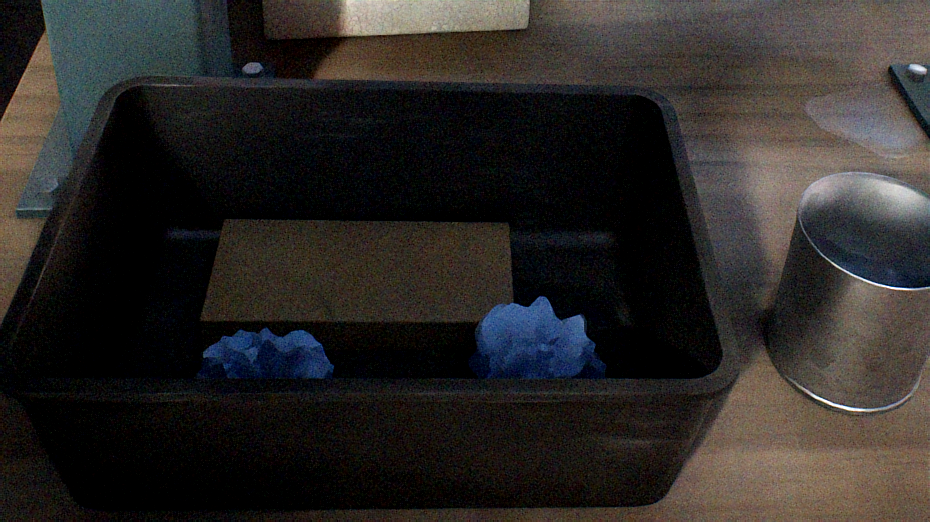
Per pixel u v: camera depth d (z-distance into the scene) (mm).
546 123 505
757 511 423
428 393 358
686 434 388
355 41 669
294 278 478
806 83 663
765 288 521
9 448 426
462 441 383
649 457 394
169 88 486
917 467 444
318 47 662
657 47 685
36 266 392
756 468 439
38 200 531
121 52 512
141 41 509
